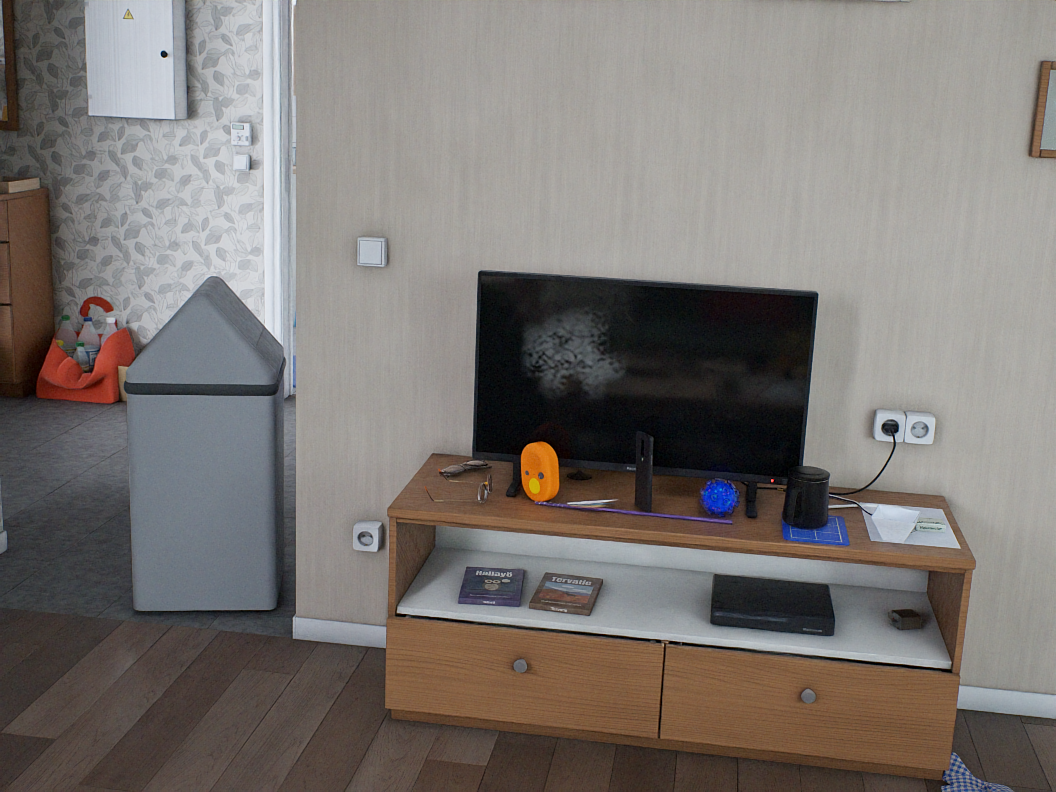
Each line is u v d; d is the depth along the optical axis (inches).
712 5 113.09
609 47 115.17
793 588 116.29
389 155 120.25
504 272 112.87
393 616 112.89
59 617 135.24
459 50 117.18
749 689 108.94
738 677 108.85
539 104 117.18
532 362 114.01
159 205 219.49
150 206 219.77
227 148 215.54
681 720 110.48
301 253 123.60
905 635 111.80
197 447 132.86
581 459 115.31
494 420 115.71
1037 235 113.30
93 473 181.37
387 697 114.15
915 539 107.67
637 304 111.49
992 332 115.69
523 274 112.53
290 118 215.97
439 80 118.04
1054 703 122.08
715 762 112.17
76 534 158.44
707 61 114.19
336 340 125.00
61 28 215.23
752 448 112.78
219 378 131.45
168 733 113.21
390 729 115.42
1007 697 122.63
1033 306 114.67
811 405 119.55
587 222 118.89
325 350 125.39
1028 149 111.85
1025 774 112.36
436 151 119.52
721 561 123.82
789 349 110.40
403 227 121.56
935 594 116.87
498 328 113.79
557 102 116.91
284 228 218.11
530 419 115.19
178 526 134.58
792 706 108.71
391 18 117.45
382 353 124.60
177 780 105.97
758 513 112.47
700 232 117.57
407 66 118.19
